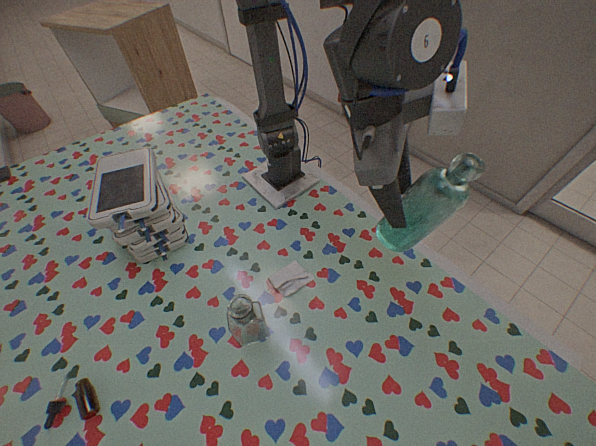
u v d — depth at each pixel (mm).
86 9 1856
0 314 500
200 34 3881
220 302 501
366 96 227
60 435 384
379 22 168
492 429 373
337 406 395
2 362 448
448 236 1581
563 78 1222
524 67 1307
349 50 196
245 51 3139
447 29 170
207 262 556
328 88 2404
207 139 833
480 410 386
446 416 383
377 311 481
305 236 589
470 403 392
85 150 818
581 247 1505
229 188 692
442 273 523
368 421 383
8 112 2270
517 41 1280
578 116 1246
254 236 594
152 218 491
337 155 2090
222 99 996
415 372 419
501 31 1306
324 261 548
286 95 2723
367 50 181
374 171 256
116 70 2240
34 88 3019
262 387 413
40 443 379
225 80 2986
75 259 571
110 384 422
